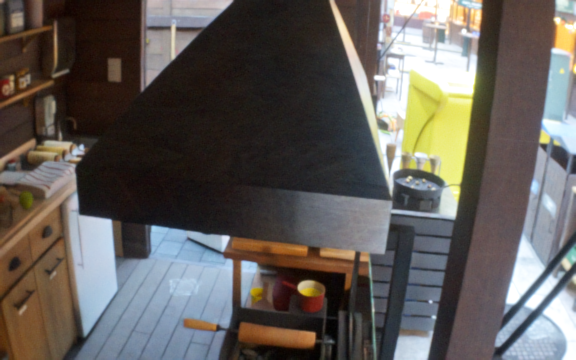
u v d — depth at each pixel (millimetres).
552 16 479
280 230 698
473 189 574
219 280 3643
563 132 4125
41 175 2591
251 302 2391
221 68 866
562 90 7941
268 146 734
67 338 2656
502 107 518
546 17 480
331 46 916
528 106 514
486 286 586
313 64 875
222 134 751
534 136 523
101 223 3008
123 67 3380
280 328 1668
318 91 823
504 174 541
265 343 1655
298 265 2074
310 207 682
